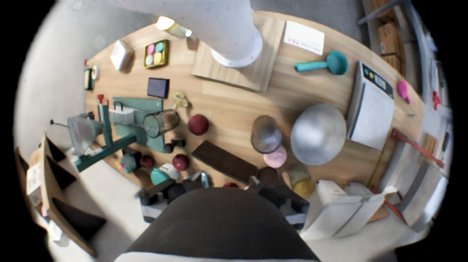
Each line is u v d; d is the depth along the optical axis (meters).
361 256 0.137
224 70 0.287
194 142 0.388
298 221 0.076
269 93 0.300
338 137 0.253
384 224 0.202
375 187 0.290
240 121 0.337
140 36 0.309
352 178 0.310
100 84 0.431
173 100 0.360
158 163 0.462
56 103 0.251
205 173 0.397
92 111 0.515
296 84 0.278
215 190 0.052
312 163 0.273
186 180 0.129
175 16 0.073
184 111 0.363
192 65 0.315
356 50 0.196
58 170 0.165
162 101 0.366
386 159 0.249
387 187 0.263
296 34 0.233
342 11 0.601
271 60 0.258
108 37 0.534
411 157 0.163
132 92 0.388
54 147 0.229
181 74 0.329
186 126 0.377
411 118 0.155
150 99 0.369
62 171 0.191
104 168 0.453
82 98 0.505
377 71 0.188
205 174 0.394
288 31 0.235
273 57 0.254
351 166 0.300
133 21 0.694
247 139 0.349
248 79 0.283
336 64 0.228
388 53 0.383
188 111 0.360
